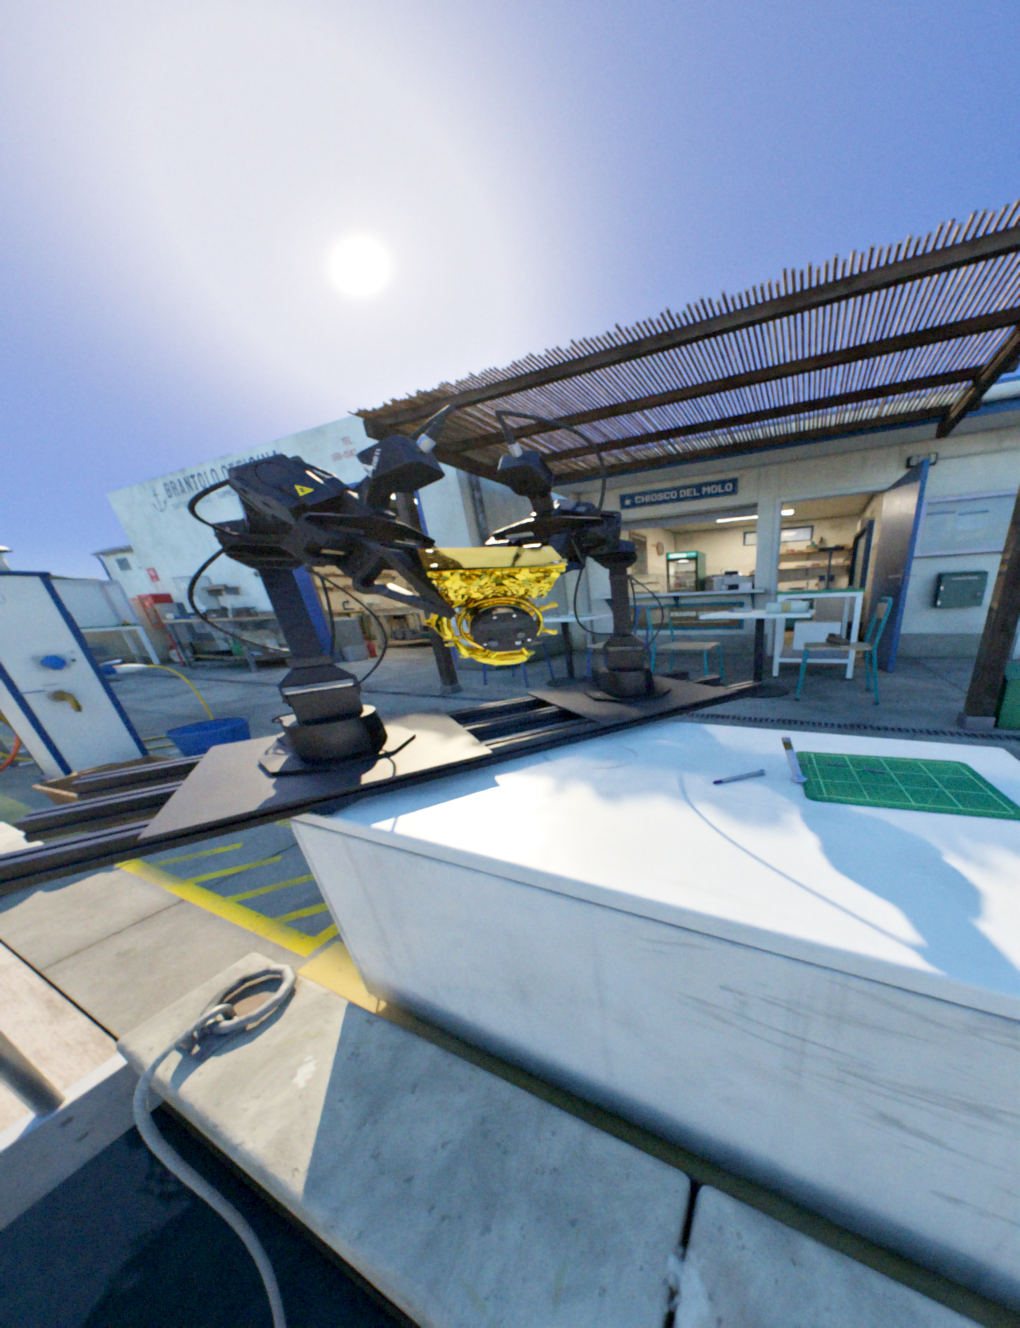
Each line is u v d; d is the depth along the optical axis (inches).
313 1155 18.04
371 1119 19.23
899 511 128.30
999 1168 12.74
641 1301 13.95
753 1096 16.11
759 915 13.42
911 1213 15.10
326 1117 19.37
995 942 12.05
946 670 133.33
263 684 159.12
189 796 20.79
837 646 98.50
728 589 188.97
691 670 151.95
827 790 21.43
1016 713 75.85
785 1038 14.23
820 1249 14.93
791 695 109.27
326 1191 16.90
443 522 152.28
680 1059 17.07
